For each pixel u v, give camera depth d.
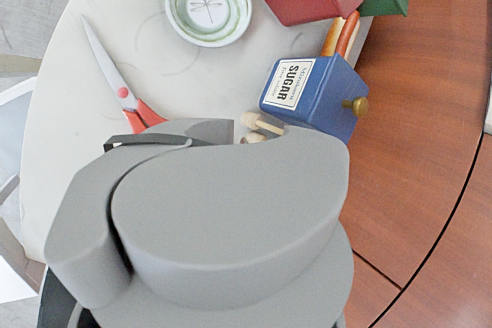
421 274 0.195
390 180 0.270
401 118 0.275
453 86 0.208
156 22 0.175
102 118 0.185
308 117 0.189
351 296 0.260
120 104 0.190
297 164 0.052
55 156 0.169
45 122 0.153
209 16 0.190
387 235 0.251
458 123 0.199
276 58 0.258
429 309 0.166
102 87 0.174
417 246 0.212
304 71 0.206
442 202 0.201
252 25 0.224
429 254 0.205
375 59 0.332
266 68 0.257
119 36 0.163
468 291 0.135
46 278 0.445
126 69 0.180
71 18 0.128
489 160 0.156
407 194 0.244
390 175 0.272
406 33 0.281
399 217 0.245
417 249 0.211
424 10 0.248
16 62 0.222
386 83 0.306
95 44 0.148
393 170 0.270
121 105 0.191
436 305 0.161
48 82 0.141
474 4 0.159
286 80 0.228
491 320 0.091
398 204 0.251
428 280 0.184
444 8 0.212
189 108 0.230
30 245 0.173
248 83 0.254
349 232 0.300
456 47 0.202
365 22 0.312
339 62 0.179
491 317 0.093
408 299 0.195
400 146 0.269
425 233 0.209
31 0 0.411
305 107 0.195
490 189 0.149
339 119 0.208
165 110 0.217
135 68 0.184
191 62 0.210
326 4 0.163
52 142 0.163
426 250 0.201
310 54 0.281
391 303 0.220
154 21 0.173
